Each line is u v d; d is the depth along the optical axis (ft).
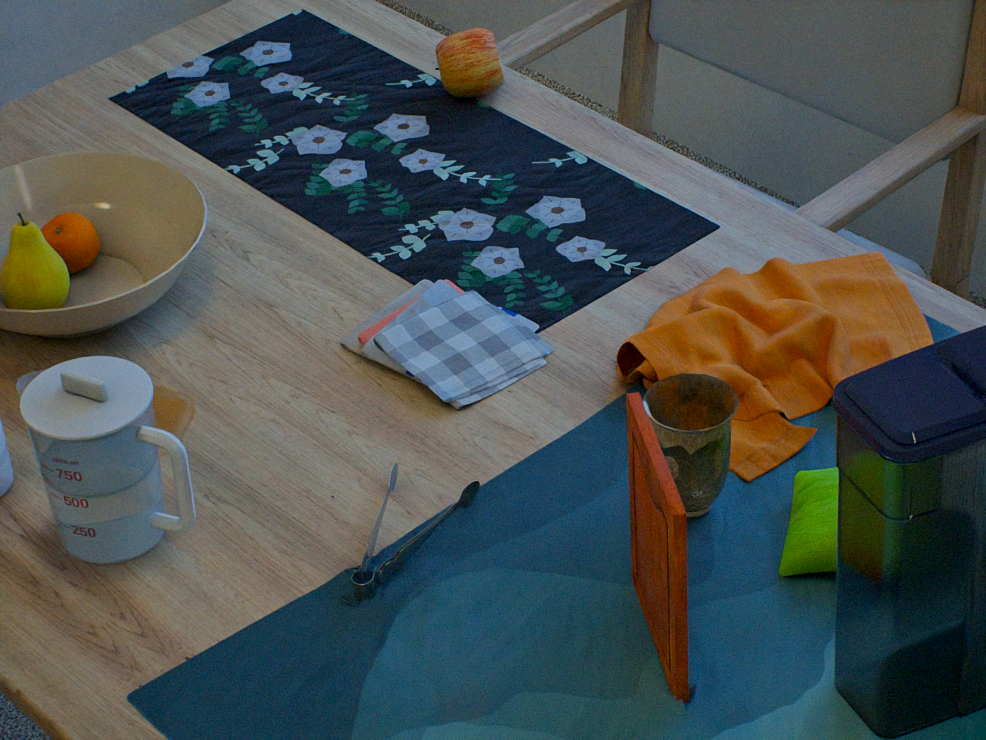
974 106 9.111
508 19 13.106
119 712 6.397
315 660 6.512
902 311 7.602
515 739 6.240
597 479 7.049
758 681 6.358
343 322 7.739
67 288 7.770
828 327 7.412
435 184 8.348
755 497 6.947
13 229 7.669
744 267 7.860
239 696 6.418
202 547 6.909
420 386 7.452
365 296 7.847
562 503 6.973
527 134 8.573
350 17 9.328
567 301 7.759
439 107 8.753
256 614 6.673
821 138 11.626
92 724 6.367
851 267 7.814
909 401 5.645
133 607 6.722
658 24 10.084
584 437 7.207
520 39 9.739
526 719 6.295
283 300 7.854
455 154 8.494
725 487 6.989
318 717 6.341
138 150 8.639
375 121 8.700
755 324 7.540
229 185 8.421
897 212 11.458
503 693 6.375
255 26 9.314
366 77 8.952
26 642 6.631
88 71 9.111
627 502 6.961
